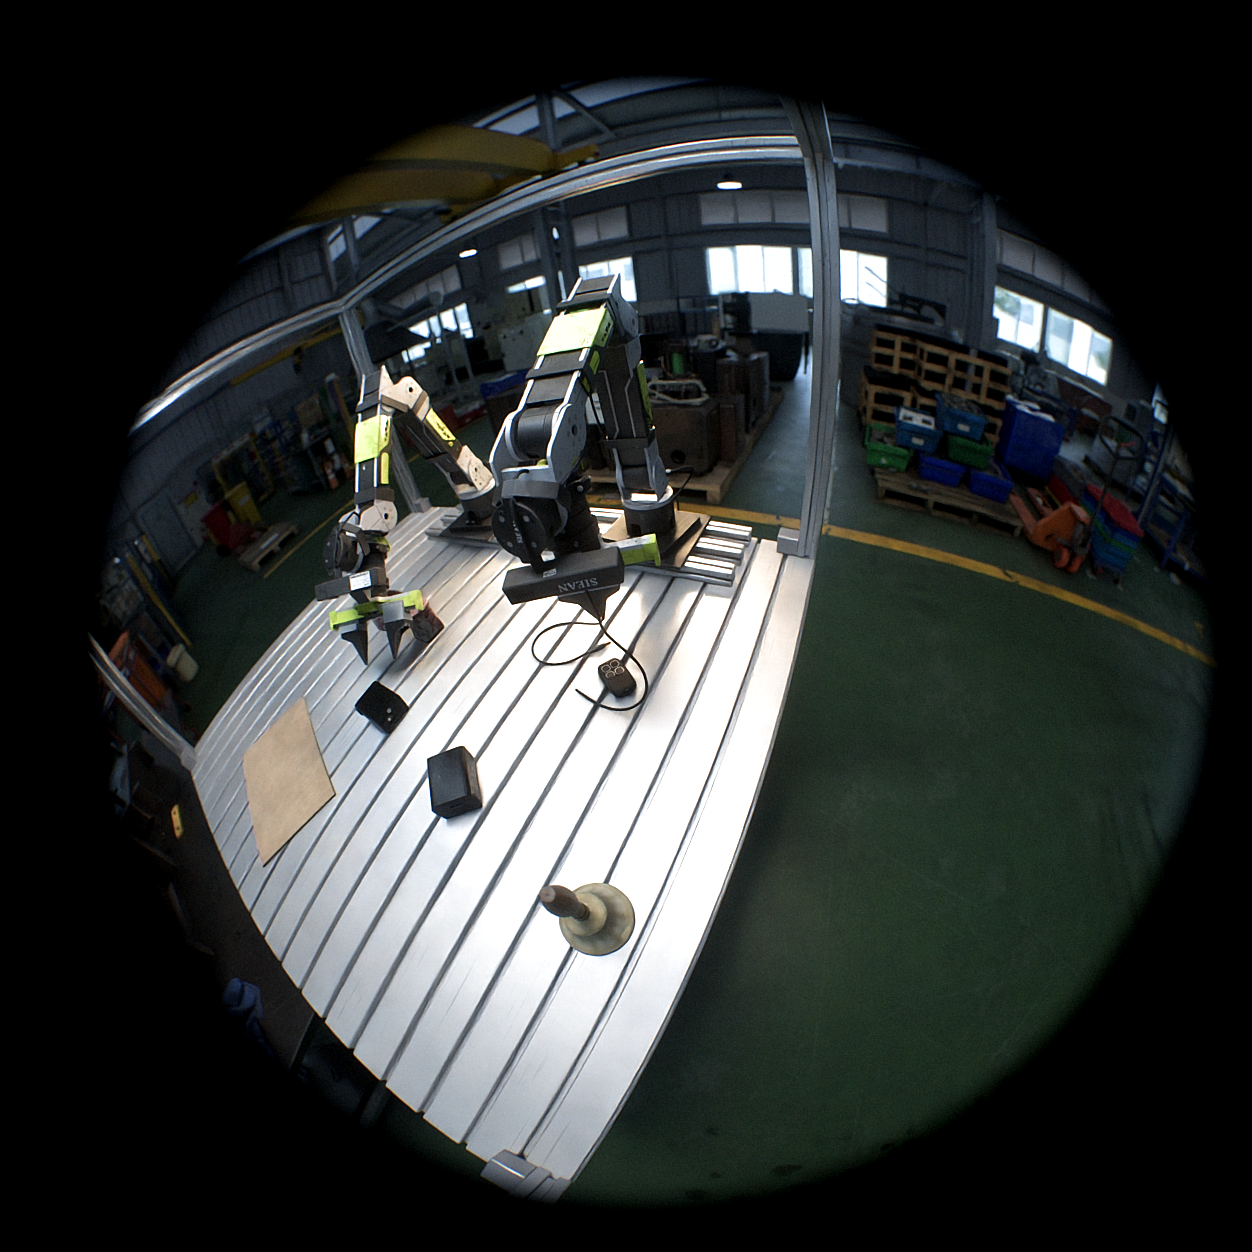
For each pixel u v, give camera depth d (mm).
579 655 627
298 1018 315
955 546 2159
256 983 335
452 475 801
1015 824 1025
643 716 539
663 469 680
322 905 358
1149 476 3274
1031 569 1950
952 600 1836
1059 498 2317
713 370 2938
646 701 570
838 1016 770
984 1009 624
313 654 717
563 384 360
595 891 369
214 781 489
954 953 801
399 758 523
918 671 1569
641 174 328
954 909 903
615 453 617
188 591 3994
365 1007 270
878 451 2593
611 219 8388
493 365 11524
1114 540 1573
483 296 11496
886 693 1521
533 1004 300
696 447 2504
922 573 2004
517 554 386
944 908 916
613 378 509
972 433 2175
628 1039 273
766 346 5004
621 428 579
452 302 5947
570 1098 223
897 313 3263
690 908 367
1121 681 1259
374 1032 249
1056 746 1171
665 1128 580
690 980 926
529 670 616
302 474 4863
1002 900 861
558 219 5047
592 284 389
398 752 530
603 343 382
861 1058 652
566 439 355
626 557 472
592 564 388
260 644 2326
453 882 397
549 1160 162
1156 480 1681
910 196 4760
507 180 3908
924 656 1618
